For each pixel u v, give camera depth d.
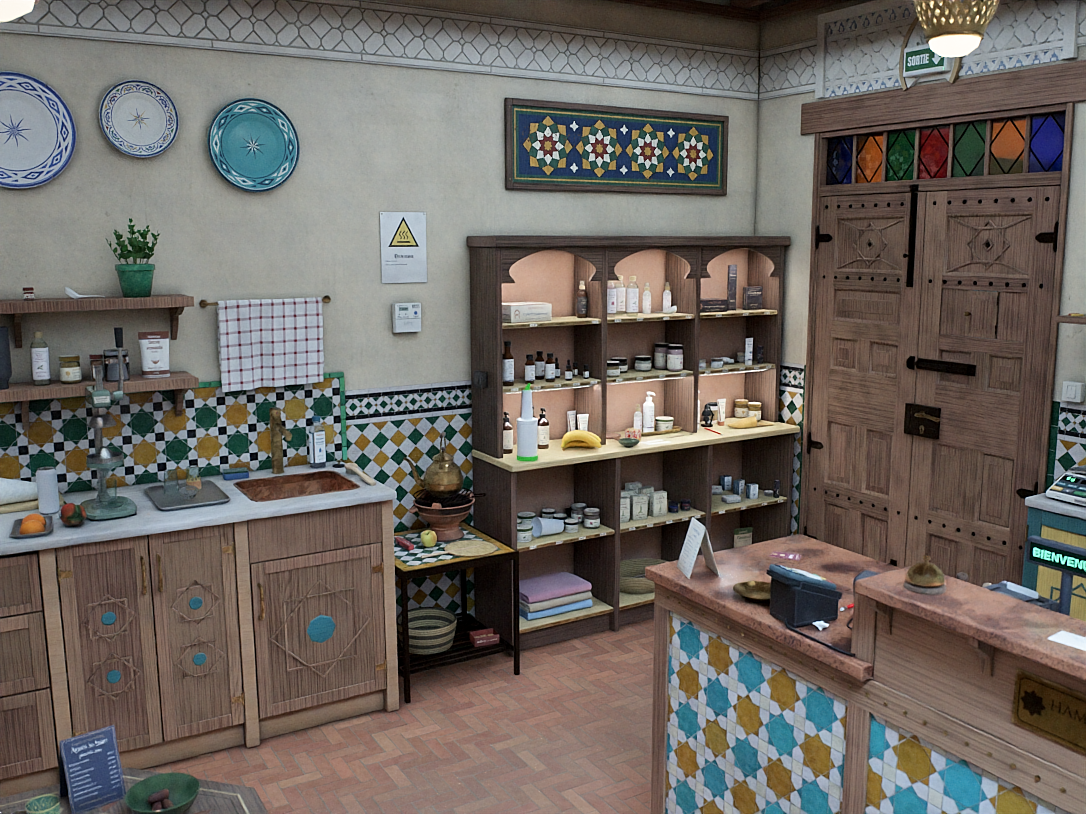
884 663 2.075
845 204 4.663
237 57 3.743
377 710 3.839
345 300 4.100
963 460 4.224
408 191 4.177
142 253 3.513
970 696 1.895
